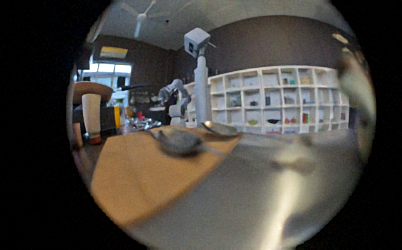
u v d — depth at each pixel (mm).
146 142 118
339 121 740
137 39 1584
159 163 68
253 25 1726
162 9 922
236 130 158
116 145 76
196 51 518
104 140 78
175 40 2580
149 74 2510
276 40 1547
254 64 1932
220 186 51
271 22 1451
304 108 1465
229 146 114
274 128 1847
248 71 1745
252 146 115
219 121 2501
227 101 2111
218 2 1140
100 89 85
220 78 2202
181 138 124
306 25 893
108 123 115
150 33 1665
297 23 1042
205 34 429
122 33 827
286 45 1451
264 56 1785
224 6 1301
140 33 1400
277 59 1648
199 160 82
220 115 2471
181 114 527
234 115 2286
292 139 97
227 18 1817
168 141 110
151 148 99
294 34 1237
